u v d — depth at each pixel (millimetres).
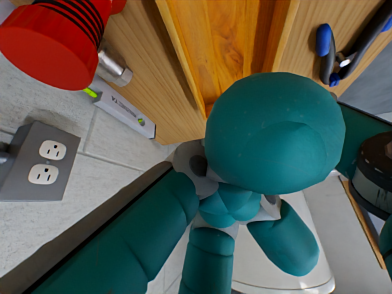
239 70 281
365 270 1717
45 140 223
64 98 302
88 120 345
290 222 51
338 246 1862
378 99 1818
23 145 199
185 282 51
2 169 192
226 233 55
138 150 506
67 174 244
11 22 77
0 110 214
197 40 226
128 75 256
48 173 219
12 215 208
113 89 324
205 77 293
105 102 296
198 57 252
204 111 346
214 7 188
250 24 208
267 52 239
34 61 94
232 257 54
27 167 199
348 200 1998
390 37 244
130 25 212
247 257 505
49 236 242
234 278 510
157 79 306
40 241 231
